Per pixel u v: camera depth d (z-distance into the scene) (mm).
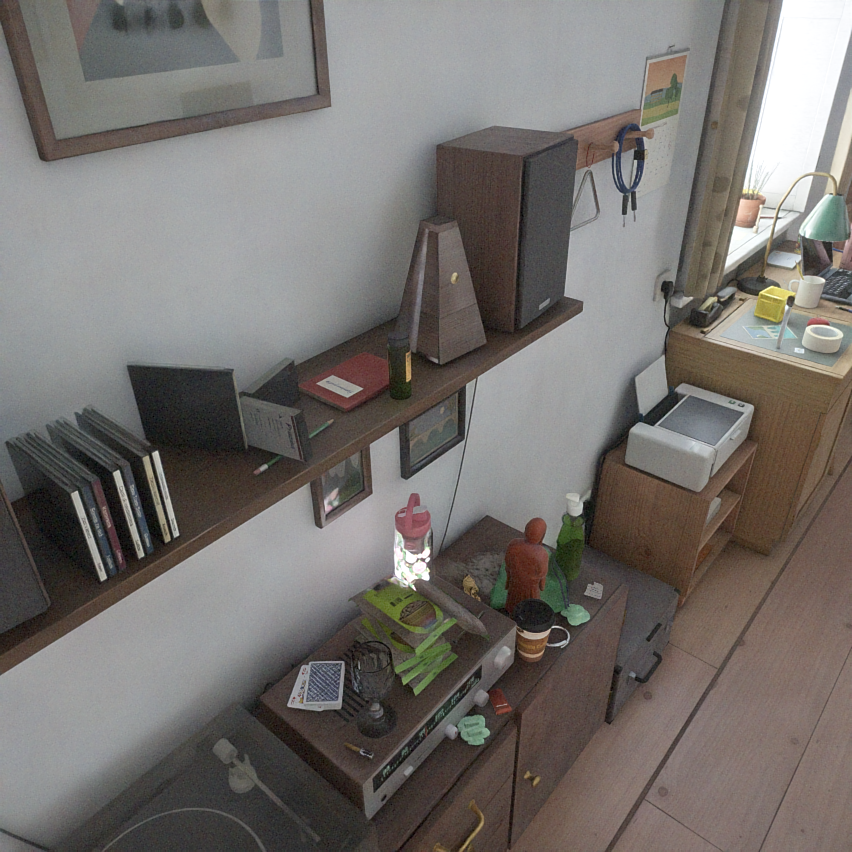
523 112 1442
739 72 1881
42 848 1124
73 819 1164
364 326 1297
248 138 987
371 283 1273
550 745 1608
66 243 850
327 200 1132
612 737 2030
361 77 1101
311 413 1068
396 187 1239
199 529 854
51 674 1038
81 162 832
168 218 937
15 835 1076
